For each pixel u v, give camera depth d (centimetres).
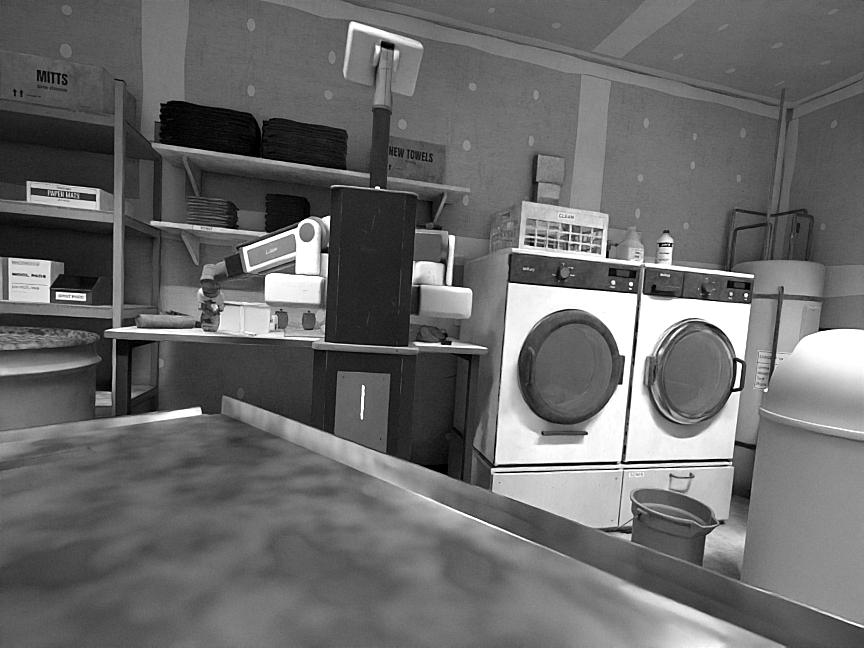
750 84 289.3
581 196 281.8
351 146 243.8
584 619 19.6
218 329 195.4
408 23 245.6
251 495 29.5
